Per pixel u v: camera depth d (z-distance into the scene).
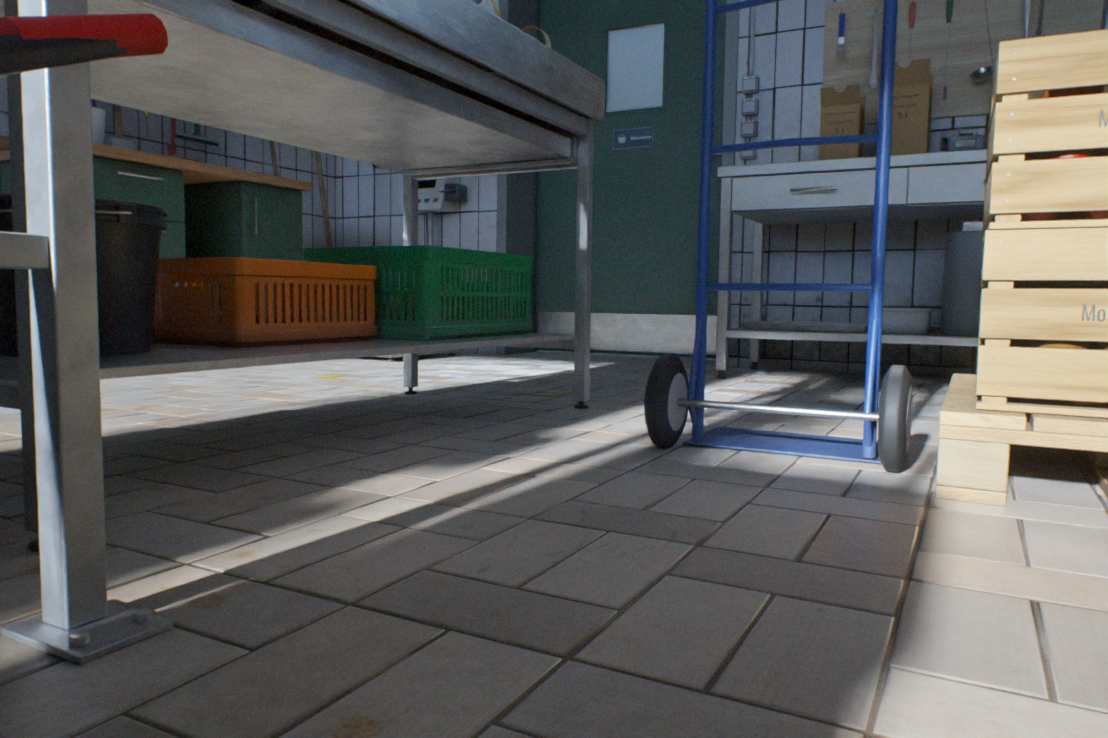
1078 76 1.205
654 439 1.658
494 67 1.763
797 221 3.529
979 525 1.149
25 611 0.792
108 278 1.255
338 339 1.741
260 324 1.544
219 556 0.967
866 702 0.635
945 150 3.384
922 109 3.080
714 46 1.676
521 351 4.629
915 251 3.470
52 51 0.601
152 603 0.817
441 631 0.760
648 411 1.628
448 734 0.580
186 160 3.371
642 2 4.311
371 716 0.603
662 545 1.034
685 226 4.280
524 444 1.738
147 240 1.312
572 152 2.268
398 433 1.856
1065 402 1.328
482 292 2.047
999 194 1.261
